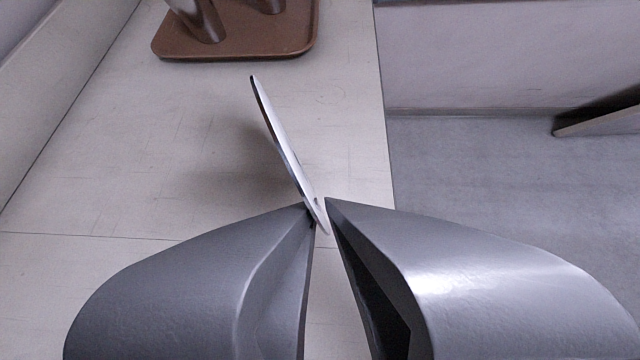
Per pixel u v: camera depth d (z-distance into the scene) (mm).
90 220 213
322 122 244
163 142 247
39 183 235
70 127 267
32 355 169
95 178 233
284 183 216
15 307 184
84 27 293
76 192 227
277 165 225
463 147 1148
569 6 557
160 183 225
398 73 860
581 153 1090
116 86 292
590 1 543
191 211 210
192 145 243
